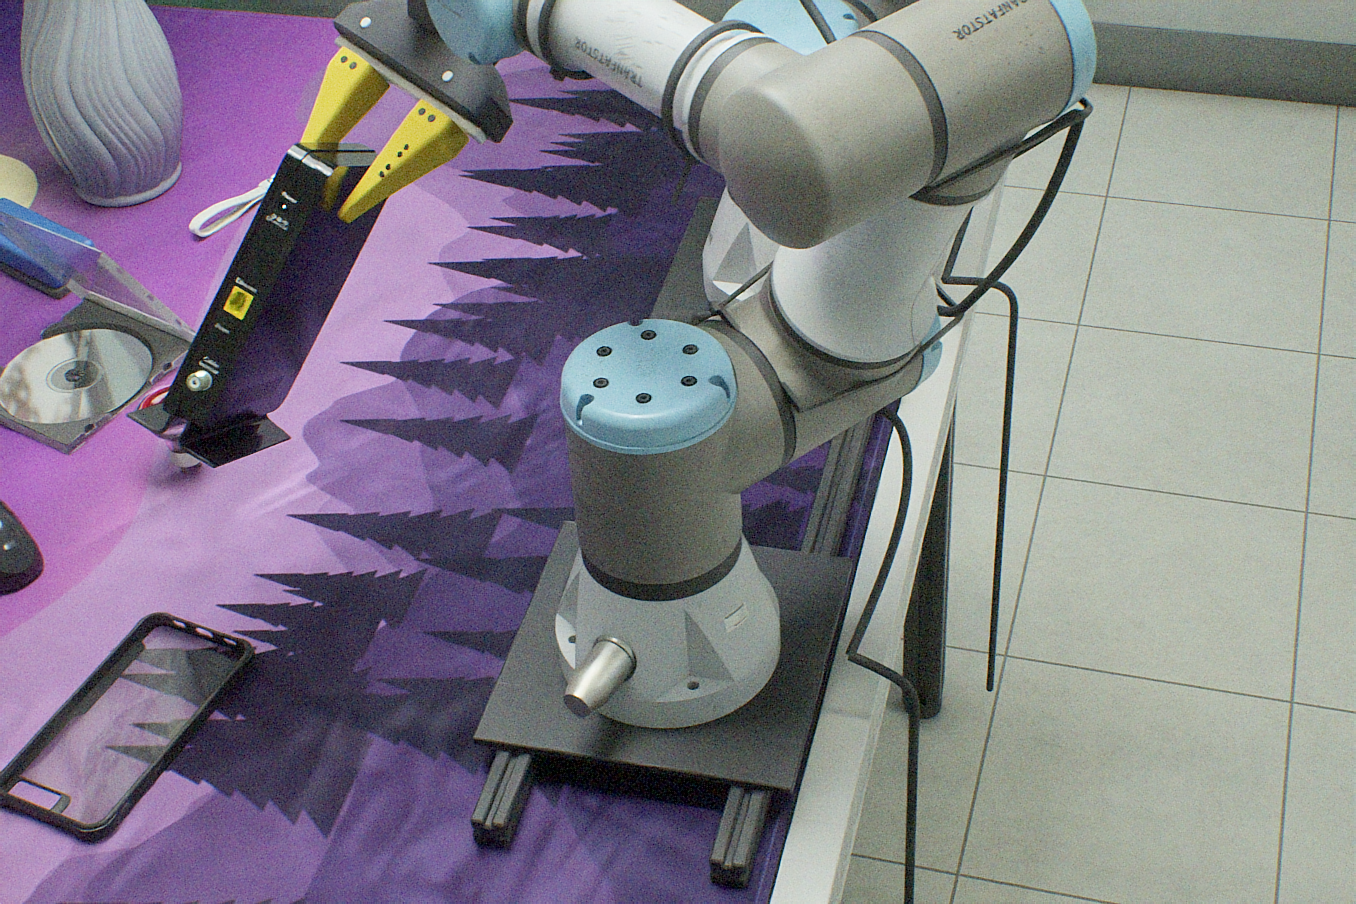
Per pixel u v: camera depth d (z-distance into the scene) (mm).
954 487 2426
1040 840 2028
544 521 1305
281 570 1285
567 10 960
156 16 1843
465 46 1002
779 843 1101
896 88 863
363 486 1341
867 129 853
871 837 2044
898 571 1256
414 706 1192
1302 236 2763
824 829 1110
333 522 1316
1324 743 2100
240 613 1259
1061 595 2281
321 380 1429
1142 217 2818
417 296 1497
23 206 1567
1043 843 2025
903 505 1165
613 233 1543
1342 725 2116
